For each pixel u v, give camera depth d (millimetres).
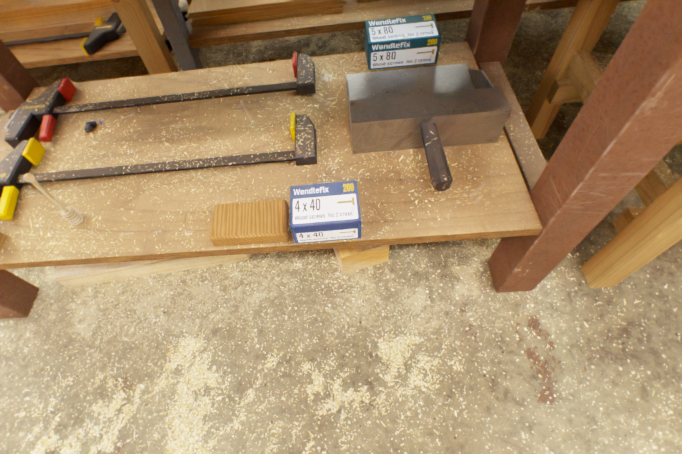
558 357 622
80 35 1058
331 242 529
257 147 643
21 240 587
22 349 725
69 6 1090
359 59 747
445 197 550
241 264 778
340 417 607
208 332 707
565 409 581
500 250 658
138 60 1229
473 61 709
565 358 620
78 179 628
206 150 652
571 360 618
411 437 582
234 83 746
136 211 595
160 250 550
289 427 607
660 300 654
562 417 576
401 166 589
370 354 656
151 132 693
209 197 595
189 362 679
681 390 578
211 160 612
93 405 654
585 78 667
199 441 609
